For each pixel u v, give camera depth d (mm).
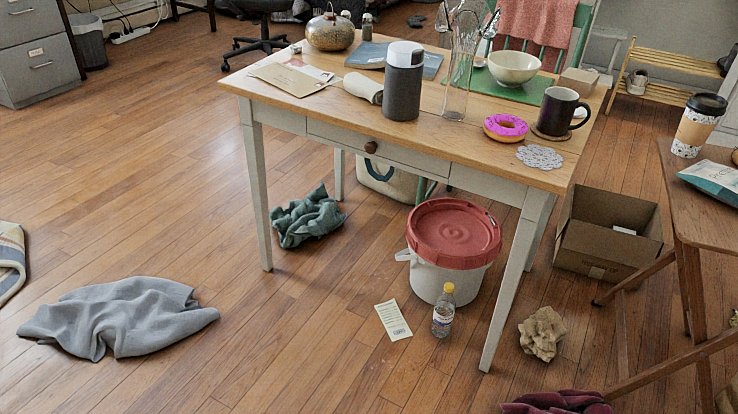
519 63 1458
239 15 3202
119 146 2460
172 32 3790
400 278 1828
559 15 1710
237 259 1867
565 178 1058
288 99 1298
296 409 1400
